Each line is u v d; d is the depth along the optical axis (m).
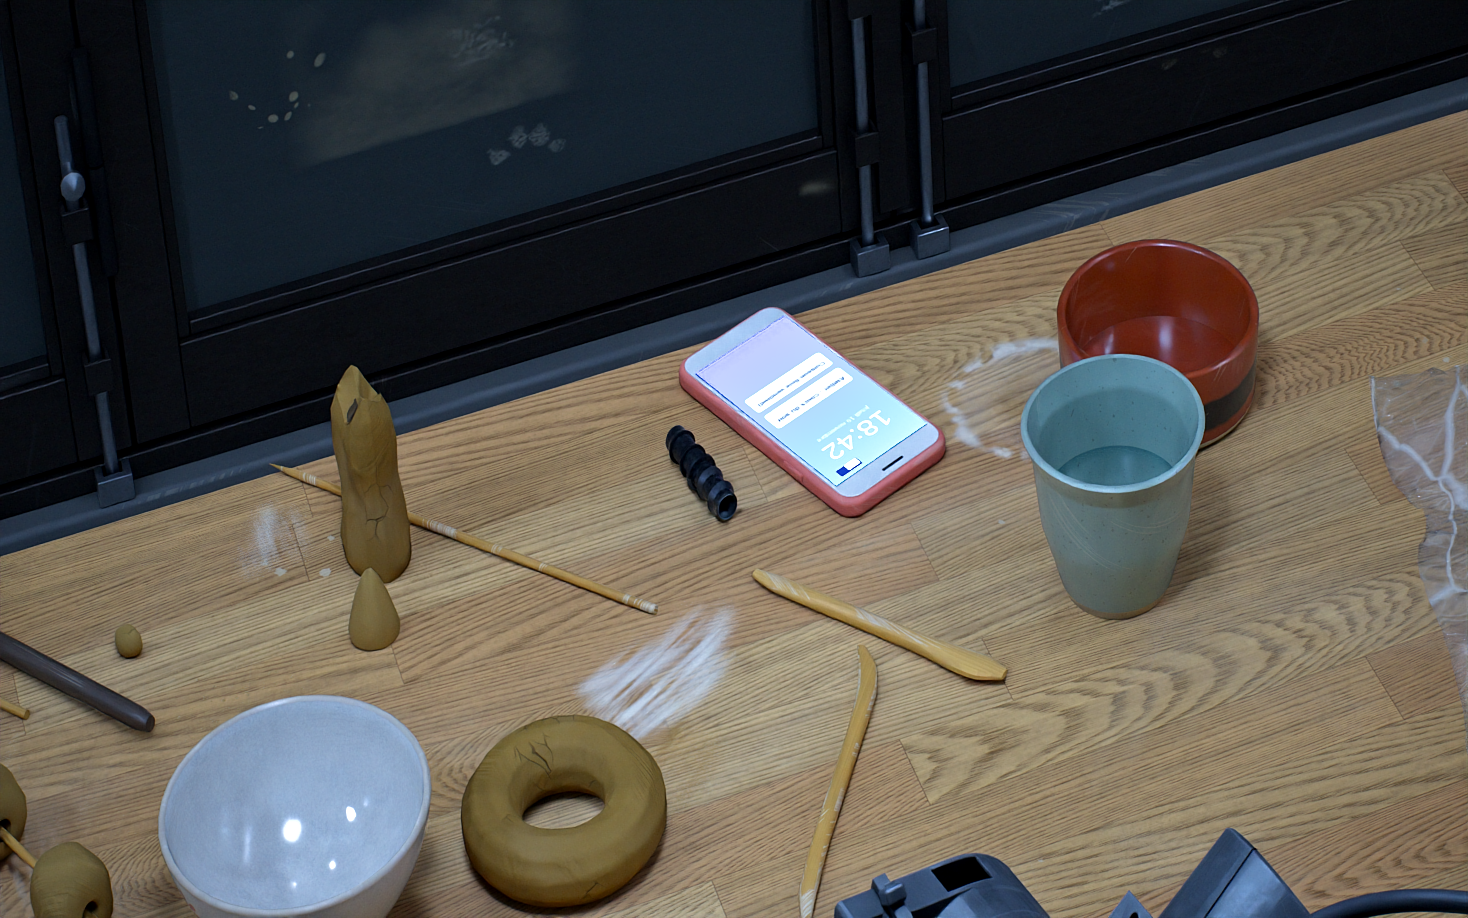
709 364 2.095
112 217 3.317
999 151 3.597
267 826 1.828
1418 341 2.083
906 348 2.112
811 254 3.569
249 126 3.350
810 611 1.955
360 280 3.431
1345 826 1.811
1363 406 2.045
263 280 3.413
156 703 1.937
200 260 3.385
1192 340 2.085
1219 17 3.631
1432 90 3.730
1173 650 1.912
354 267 3.432
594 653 1.942
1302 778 1.837
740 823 1.843
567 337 3.516
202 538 2.033
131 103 3.281
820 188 3.547
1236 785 1.837
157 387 3.396
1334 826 1.811
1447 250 2.142
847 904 1.097
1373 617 1.919
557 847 1.796
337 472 2.067
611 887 1.800
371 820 1.823
